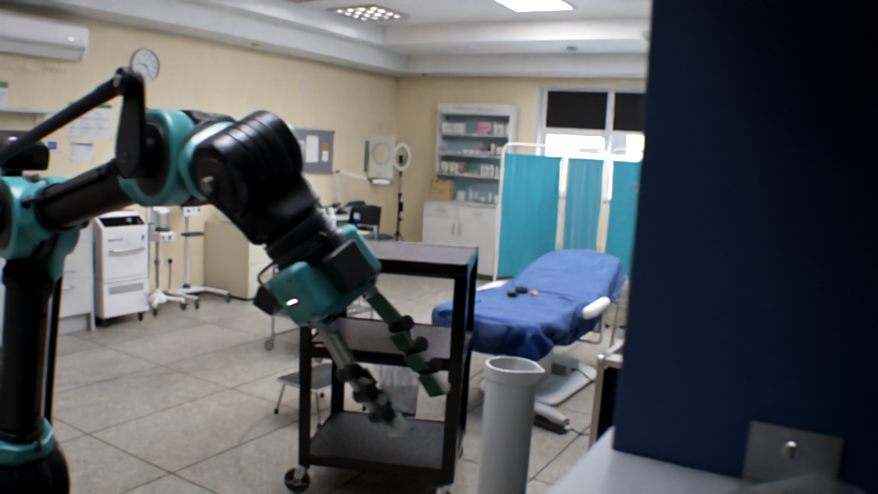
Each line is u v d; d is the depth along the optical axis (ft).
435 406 13.838
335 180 28.216
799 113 0.956
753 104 0.986
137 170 2.023
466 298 9.142
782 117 0.968
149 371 14.696
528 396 2.473
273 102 24.656
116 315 17.918
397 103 31.240
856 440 0.954
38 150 4.137
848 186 0.932
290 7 21.516
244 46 23.084
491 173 28.605
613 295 16.098
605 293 15.188
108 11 17.069
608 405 10.870
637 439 1.122
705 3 1.005
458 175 29.140
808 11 0.935
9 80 16.438
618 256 20.381
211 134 2.042
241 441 11.555
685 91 1.034
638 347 1.108
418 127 30.814
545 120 28.312
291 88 25.348
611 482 1.026
